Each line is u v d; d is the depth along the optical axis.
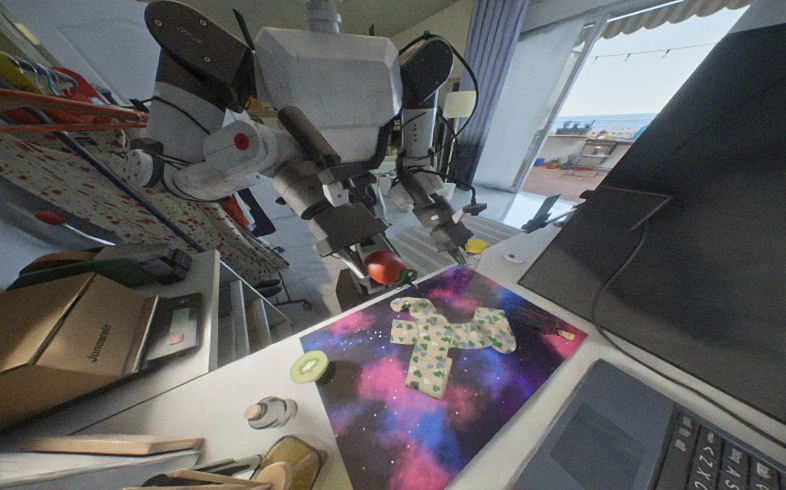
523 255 0.609
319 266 1.669
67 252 0.476
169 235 0.762
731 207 0.218
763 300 0.231
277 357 0.366
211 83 0.357
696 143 0.216
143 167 0.305
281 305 1.319
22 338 0.262
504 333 0.384
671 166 0.236
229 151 0.239
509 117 2.623
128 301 0.413
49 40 1.163
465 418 0.280
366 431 0.271
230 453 0.260
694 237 0.248
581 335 0.379
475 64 2.271
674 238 0.261
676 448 0.241
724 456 0.234
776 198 0.196
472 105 2.096
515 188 3.058
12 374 0.233
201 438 0.269
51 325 0.280
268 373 0.343
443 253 1.761
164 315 0.427
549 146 4.472
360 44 0.345
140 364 0.336
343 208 0.265
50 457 0.198
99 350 0.309
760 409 0.276
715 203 0.224
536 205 2.649
